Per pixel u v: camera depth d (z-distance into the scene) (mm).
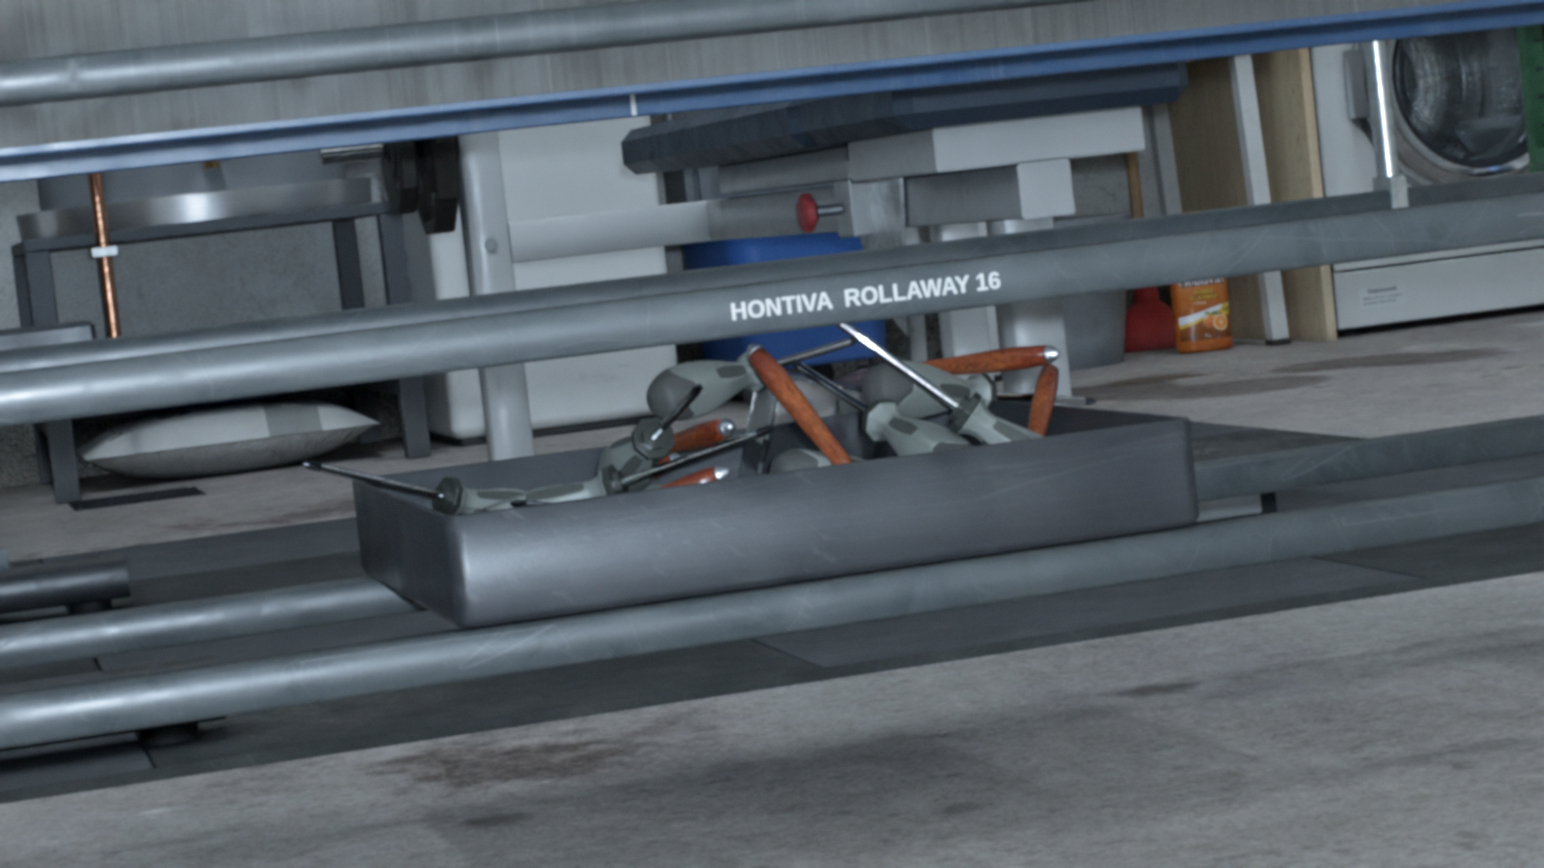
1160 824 1733
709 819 1889
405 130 2043
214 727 2441
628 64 1674
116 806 2166
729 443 1914
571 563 1701
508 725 2323
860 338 1854
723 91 2096
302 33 1590
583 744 2209
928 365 1941
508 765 2157
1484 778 1759
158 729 2374
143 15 1609
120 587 3333
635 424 5510
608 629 1708
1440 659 2167
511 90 1659
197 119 1618
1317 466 2179
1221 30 1760
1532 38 3467
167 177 5197
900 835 1781
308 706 2498
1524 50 3471
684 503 1716
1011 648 2423
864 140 3094
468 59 1629
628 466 1943
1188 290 5750
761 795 1947
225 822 2058
